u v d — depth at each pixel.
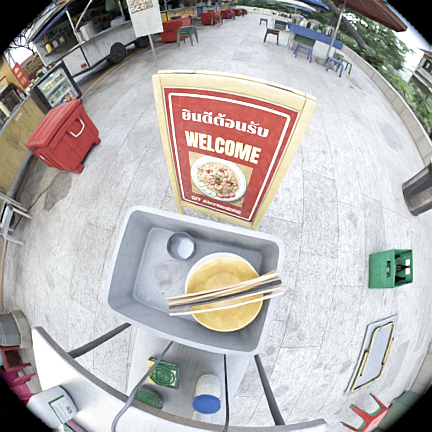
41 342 0.113
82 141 1.004
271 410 0.188
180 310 0.416
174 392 0.422
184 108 0.390
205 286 0.354
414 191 0.871
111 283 0.332
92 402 0.087
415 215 0.952
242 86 0.295
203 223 0.374
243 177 0.545
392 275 0.606
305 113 0.295
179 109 0.396
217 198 0.691
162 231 0.490
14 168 0.844
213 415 0.371
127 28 1.577
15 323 0.458
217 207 0.747
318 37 1.588
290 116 0.322
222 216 0.785
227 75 0.298
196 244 0.477
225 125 0.404
